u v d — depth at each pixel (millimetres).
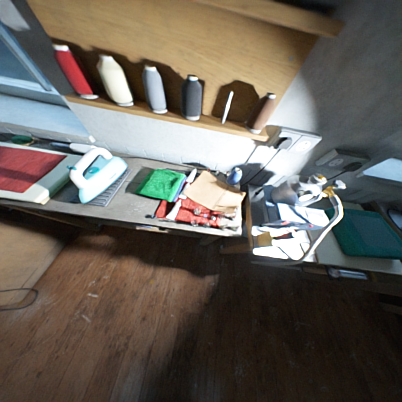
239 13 248
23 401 677
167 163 688
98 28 301
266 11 214
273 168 679
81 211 472
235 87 372
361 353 991
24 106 673
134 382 762
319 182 479
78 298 931
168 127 532
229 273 1174
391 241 616
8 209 1204
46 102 725
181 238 1291
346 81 344
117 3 267
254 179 787
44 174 498
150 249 1190
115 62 329
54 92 689
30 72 616
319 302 1148
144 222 484
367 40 281
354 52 298
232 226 527
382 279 1122
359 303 1193
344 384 885
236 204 584
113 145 664
